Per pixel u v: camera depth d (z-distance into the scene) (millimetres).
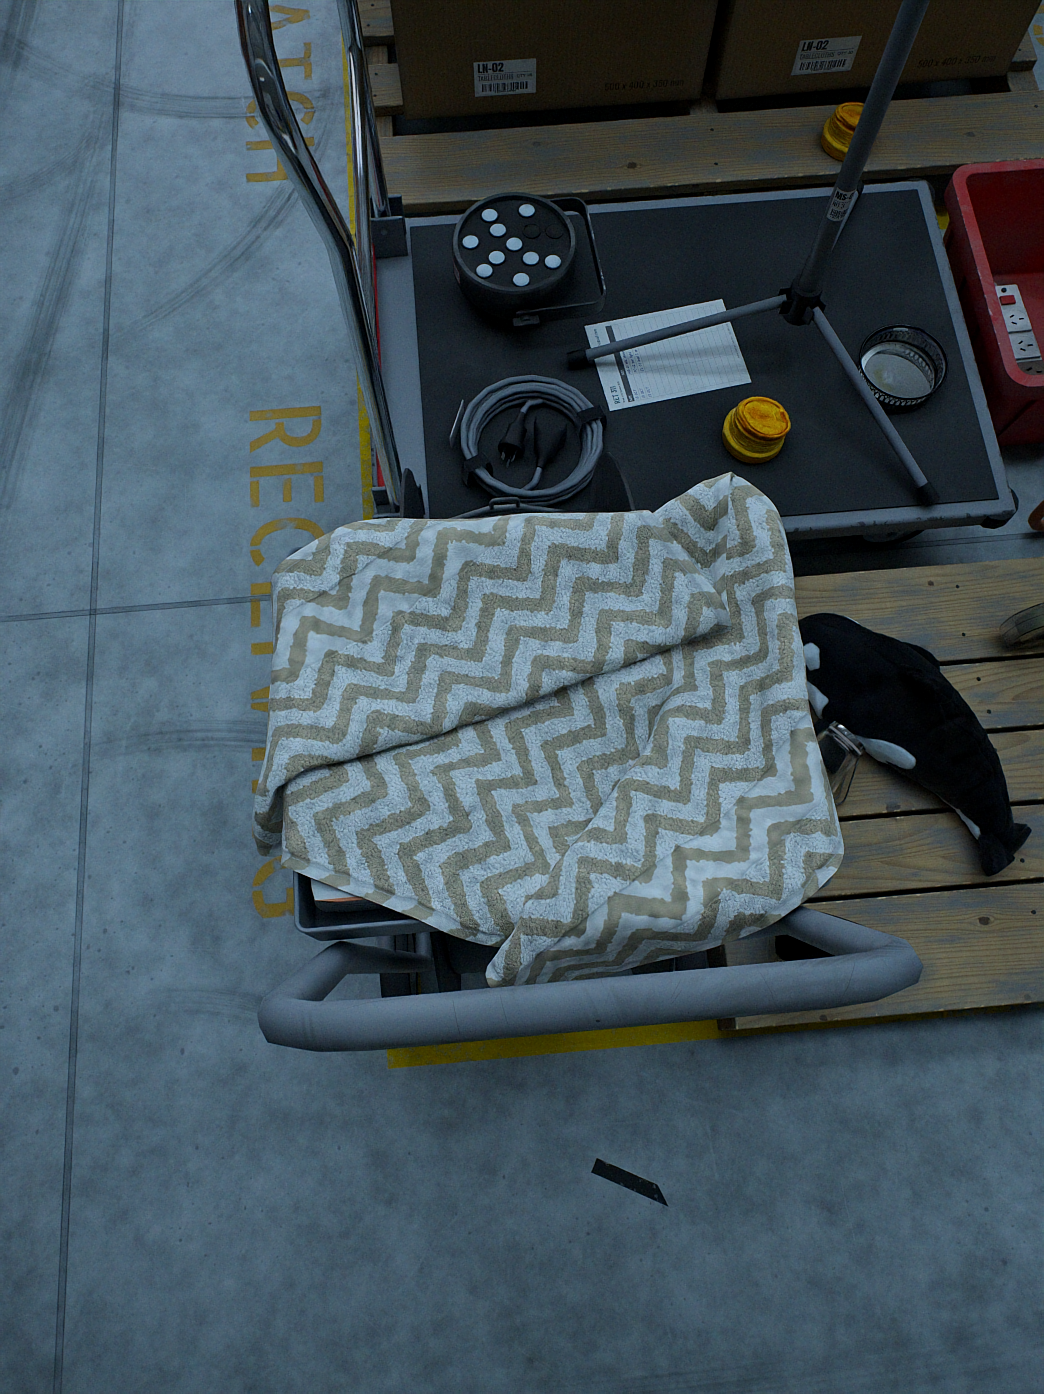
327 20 1956
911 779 1361
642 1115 1345
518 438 1405
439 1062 1367
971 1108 1346
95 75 1916
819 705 1355
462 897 639
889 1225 1303
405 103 1686
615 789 680
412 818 658
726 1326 1269
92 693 1533
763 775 679
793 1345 1262
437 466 1431
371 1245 1299
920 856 1328
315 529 1616
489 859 650
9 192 1830
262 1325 1272
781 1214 1308
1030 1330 1266
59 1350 1265
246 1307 1278
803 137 1704
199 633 1562
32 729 1516
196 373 1709
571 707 709
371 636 709
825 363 1481
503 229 1451
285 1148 1335
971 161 1686
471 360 1486
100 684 1537
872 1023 1380
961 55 1693
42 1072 1366
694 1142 1335
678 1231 1302
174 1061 1369
